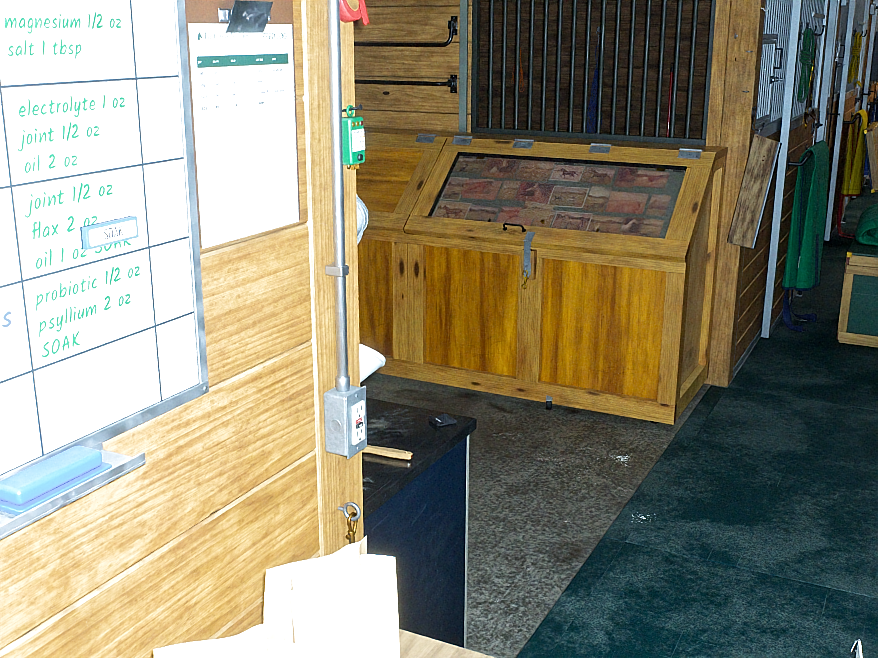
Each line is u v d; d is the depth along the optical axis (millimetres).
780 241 5847
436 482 2249
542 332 4751
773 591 3244
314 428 1586
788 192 5855
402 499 2105
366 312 5190
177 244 1220
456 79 5393
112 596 1216
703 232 4755
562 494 3935
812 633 3012
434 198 4927
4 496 994
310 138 1467
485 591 3247
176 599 1329
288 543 1562
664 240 4354
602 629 3038
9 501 993
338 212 1513
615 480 4059
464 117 5411
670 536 3605
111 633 1223
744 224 4812
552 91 8868
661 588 3265
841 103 8331
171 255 1213
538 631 3029
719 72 4750
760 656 2901
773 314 5959
